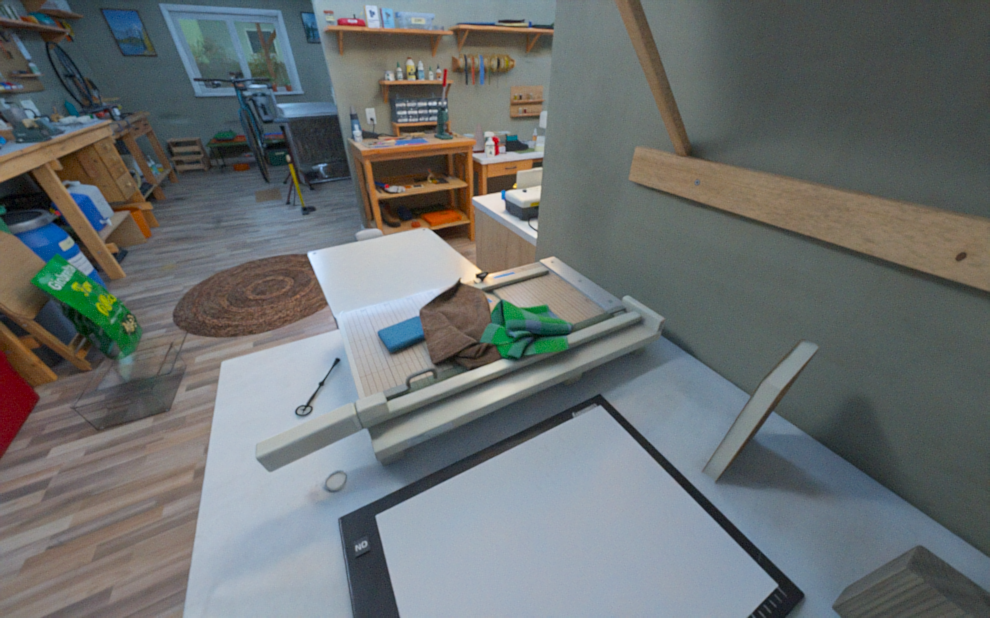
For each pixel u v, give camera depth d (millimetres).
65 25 4322
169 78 5211
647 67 485
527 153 3135
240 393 629
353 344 643
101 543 1228
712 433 561
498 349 605
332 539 434
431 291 795
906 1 366
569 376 598
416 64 2884
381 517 447
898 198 409
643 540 425
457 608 372
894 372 453
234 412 594
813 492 483
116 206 3406
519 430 565
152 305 2457
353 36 2604
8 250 1747
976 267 361
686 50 569
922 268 394
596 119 770
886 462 485
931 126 374
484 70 3083
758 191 516
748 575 396
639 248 762
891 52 384
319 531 442
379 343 645
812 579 401
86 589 1120
